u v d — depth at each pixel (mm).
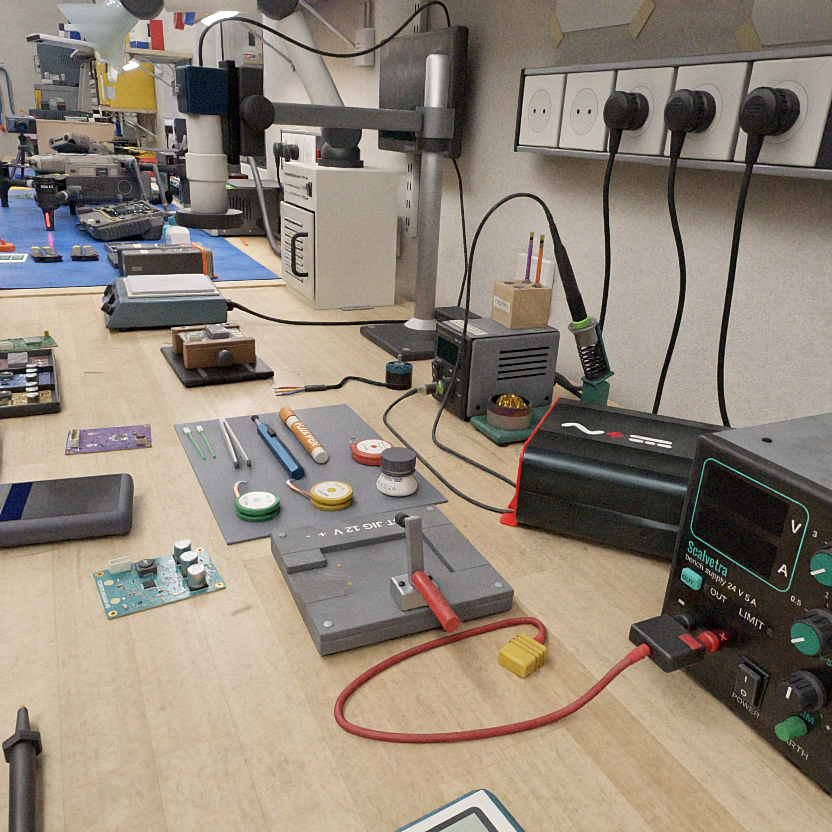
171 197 2684
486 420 812
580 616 516
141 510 624
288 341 1120
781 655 393
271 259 1763
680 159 739
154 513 620
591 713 431
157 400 863
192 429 782
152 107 4014
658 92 753
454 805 326
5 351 1002
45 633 473
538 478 591
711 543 427
